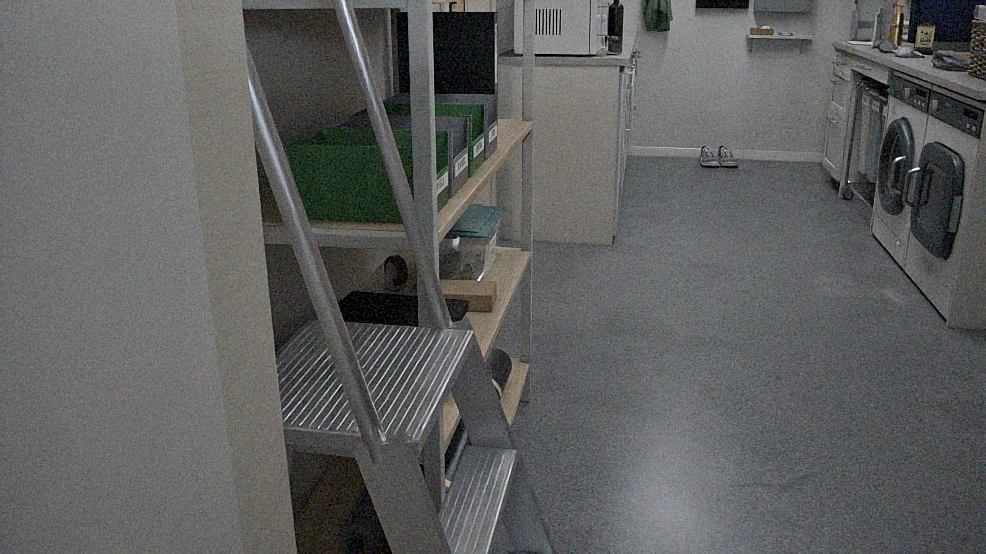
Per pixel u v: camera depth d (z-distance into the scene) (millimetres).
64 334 469
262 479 742
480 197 4070
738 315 3276
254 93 786
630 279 3678
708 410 2555
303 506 1864
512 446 1252
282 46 1654
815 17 5703
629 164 5962
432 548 916
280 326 1724
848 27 5683
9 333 425
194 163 599
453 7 9299
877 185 4204
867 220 4560
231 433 679
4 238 418
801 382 2725
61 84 453
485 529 1068
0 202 414
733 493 2137
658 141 6187
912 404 2570
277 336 1712
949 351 2936
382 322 1747
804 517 2034
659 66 6007
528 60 2265
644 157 6195
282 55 1657
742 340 3048
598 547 1939
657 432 2434
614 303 3408
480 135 1713
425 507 902
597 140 3986
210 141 620
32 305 441
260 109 791
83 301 484
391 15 2292
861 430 2426
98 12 481
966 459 2265
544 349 2989
